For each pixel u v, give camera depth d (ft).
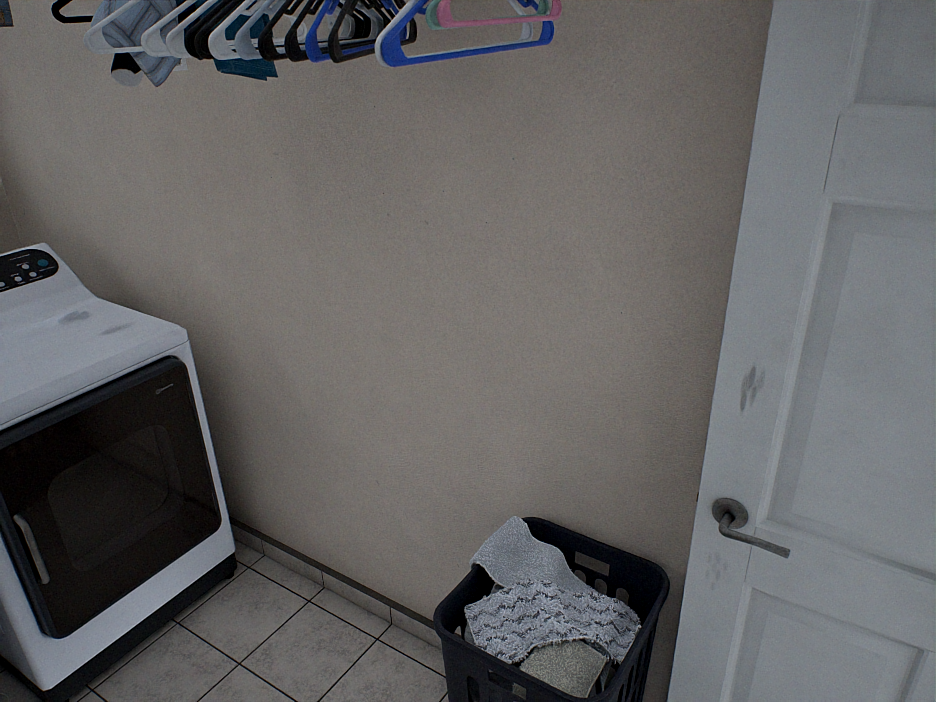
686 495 5.010
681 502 5.057
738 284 3.821
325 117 5.475
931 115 3.086
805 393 3.886
